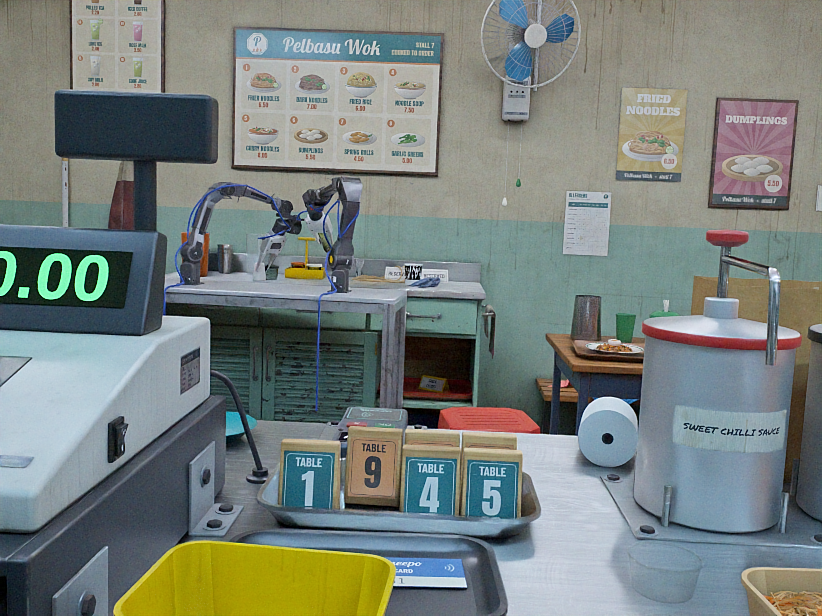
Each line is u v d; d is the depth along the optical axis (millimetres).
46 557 469
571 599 649
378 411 1100
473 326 3297
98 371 621
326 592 543
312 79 3686
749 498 787
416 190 3742
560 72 3437
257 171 3761
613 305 3765
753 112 3630
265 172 3760
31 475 492
